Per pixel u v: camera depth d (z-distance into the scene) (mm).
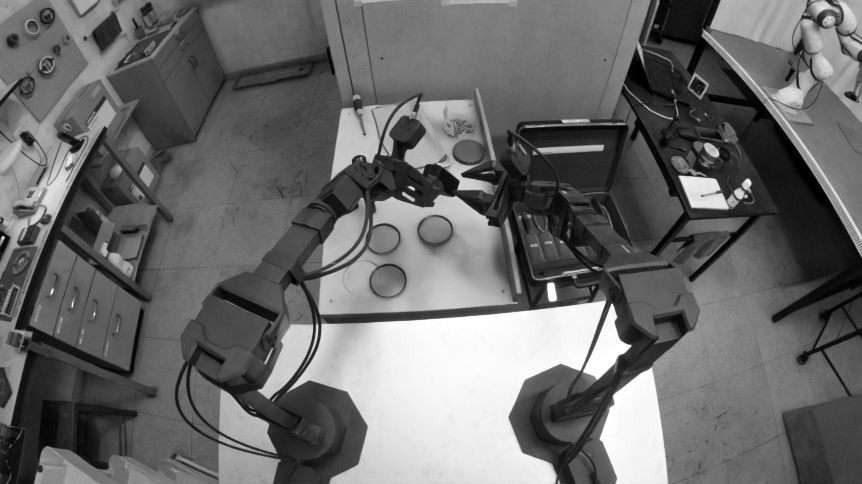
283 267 427
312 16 2564
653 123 1373
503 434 668
